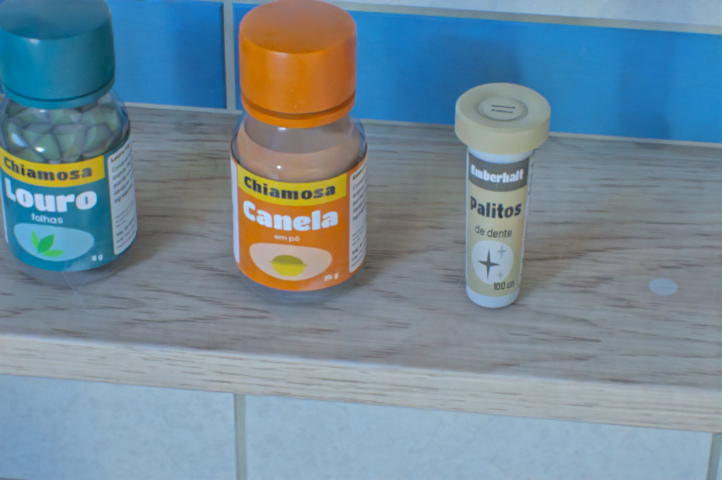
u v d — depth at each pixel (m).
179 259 0.714
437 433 0.871
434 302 0.695
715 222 0.735
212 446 0.890
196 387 0.681
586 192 0.750
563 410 0.668
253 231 0.679
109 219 0.689
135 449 0.896
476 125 0.646
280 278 0.684
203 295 0.697
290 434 0.881
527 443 0.868
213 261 0.713
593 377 0.662
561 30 0.754
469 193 0.670
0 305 0.691
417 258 0.715
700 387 0.659
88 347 0.677
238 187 0.676
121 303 0.693
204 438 0.888
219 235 0.726
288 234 0.674
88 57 0.656
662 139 0.775
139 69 0.785
